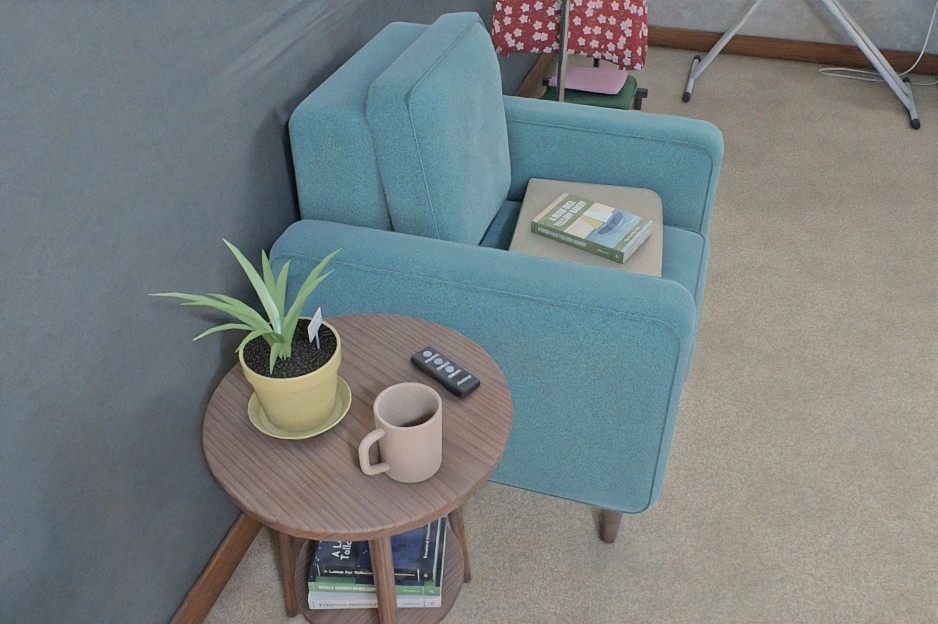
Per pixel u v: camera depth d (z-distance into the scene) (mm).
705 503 1710
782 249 2433
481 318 1315
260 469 1034
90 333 1091
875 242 2461
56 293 1019
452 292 1314
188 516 1410
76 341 1068
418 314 1349
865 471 1775
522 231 1574
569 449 1434
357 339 1229
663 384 1296
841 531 1654
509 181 1735
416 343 1221
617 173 1748
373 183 1404
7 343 958
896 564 1594
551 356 1317
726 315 2193
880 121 3092
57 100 964
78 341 1072
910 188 2707
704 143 1680
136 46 1076
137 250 1152
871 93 3287
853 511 1693
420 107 1339
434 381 1158
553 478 1487
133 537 1267
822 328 2149
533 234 1566
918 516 1682
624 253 1474
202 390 1380
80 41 982
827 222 2547
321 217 1455
